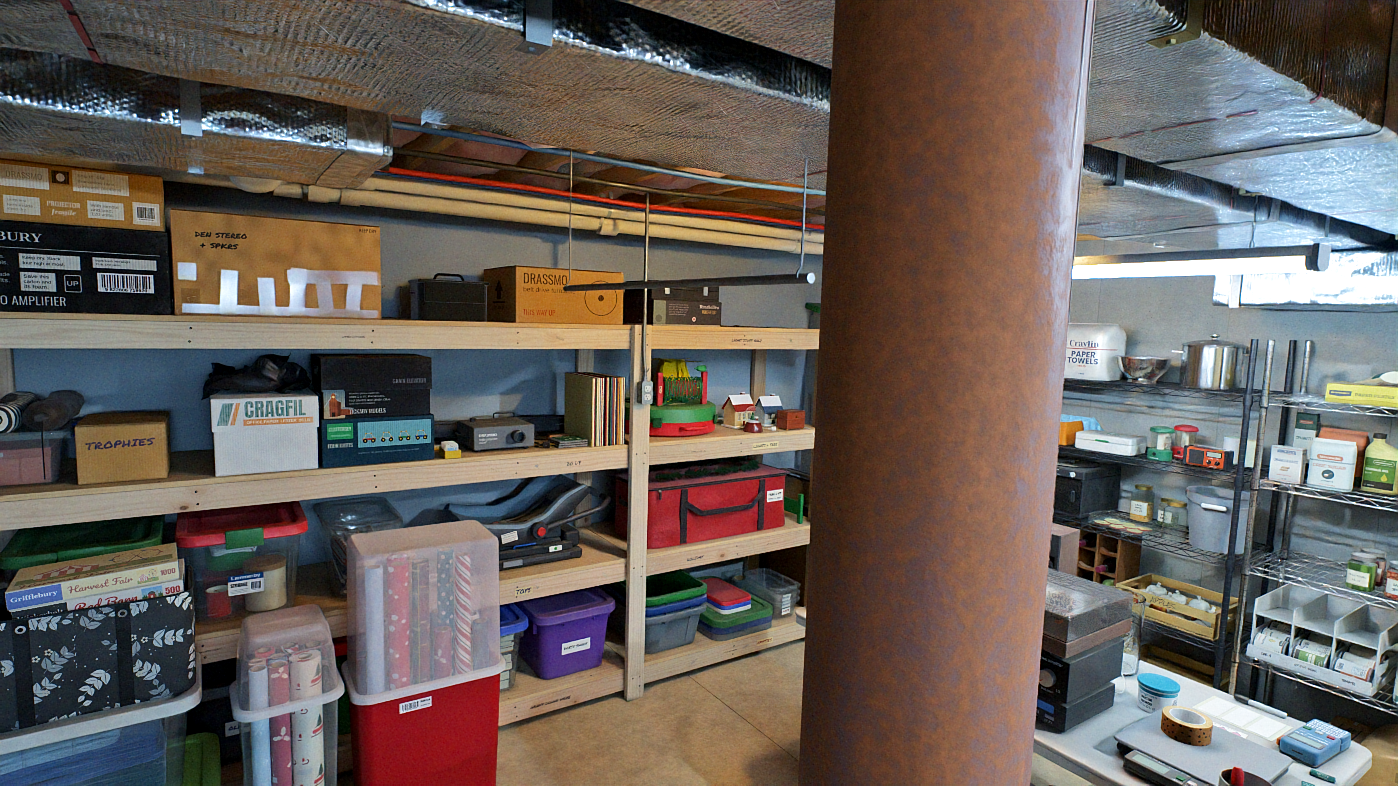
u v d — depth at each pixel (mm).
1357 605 3046
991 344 234
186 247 2417
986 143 227
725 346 3652
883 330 244
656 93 1074
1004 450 239
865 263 248
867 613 255
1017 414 239
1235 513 3036
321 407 2734
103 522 2677
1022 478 243
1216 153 1321
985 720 249
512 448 3215
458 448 3008
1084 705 2036
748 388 4549
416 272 3386
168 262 2387
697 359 4312
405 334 2801
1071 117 236
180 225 2402
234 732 2685
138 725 2233
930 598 244
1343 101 1056
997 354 235
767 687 3680
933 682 247
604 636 3521
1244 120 1114
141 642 2116
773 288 4576
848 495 258
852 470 256
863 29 245
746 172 1590
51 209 2228
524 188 2924
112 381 2810
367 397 2776
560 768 2975
